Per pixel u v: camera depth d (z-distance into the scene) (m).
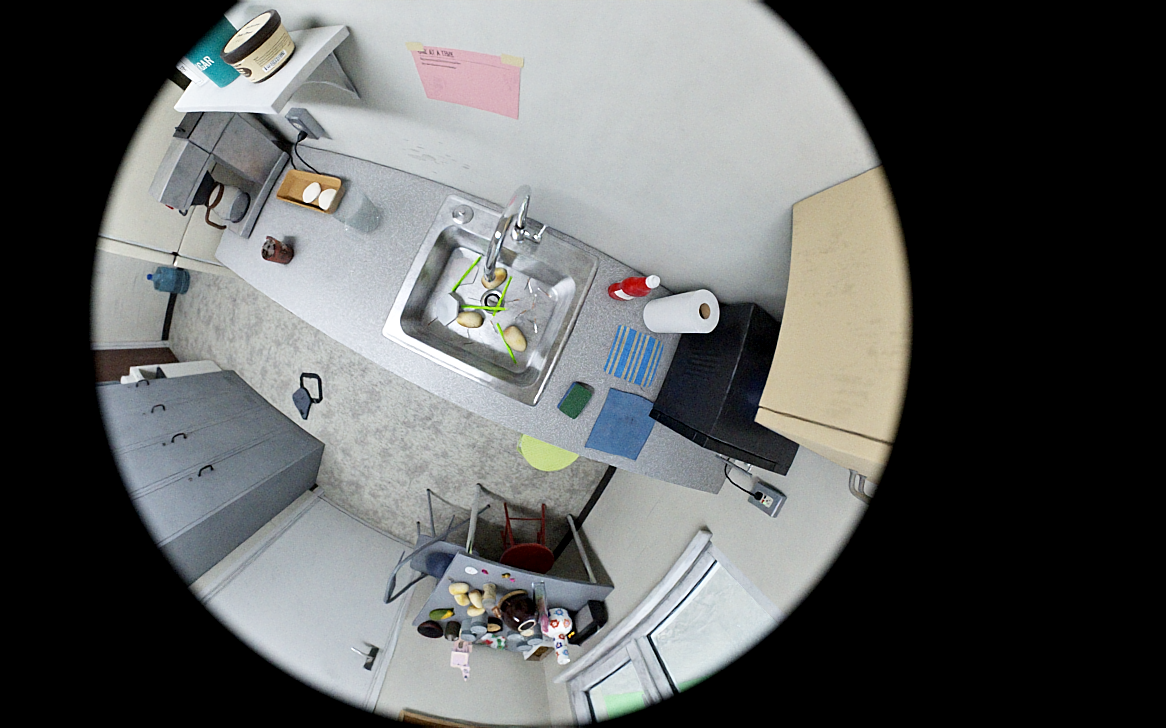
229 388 1.439
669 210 0.448
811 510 0.361
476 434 1.662
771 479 0.563
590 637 0.710
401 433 1.661
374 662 0.604
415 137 0.576
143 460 0.487
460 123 0.470
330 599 0.856
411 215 0.791
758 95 0.152
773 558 0.383
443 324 0.949
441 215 0.788
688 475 0.759
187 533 0.442
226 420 1.164
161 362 1.426
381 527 1.629
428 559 1.143
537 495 1.645
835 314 0.152
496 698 0.554
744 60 0.129
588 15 0.173
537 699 0.568
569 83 0.285
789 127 0.156
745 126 0.199
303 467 1.402
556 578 0.917
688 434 0.548
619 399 0.766
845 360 0.129
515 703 0.534
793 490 0.459
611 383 0.773
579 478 1.649
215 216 0.747
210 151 0.463
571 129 0.377
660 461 0.762
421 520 1.634
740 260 0.443
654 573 0.781
